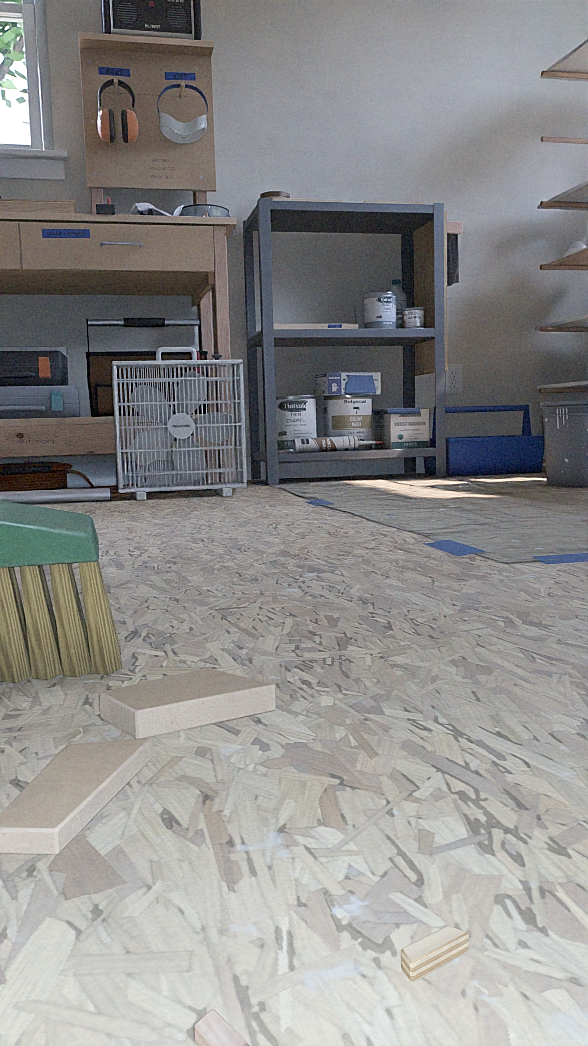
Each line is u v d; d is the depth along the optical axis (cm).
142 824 43.3
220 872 38.4
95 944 33.4
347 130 309.5
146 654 75.7
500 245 326.4
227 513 196.1
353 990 30.2
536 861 38.6
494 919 34.3
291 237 309.1
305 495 237.2
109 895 36.8
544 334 333.9
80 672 68.9
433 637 78.8
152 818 43.9
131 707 55.5
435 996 29.8
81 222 244.4
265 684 59.6
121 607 96.0
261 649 76.3
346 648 75.8
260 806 44.9
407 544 138.6
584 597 94.3
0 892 37.3
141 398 241.6
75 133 290.0
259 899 36.2
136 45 274.0
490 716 57.5
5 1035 28.5
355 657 72.8
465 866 38.3
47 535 64.2
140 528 171.5
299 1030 28.3
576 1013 28.8
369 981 30.7
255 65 300.4
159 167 283.4
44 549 64.6
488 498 212.1
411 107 313.7
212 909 35.5
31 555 64.5
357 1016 28.9
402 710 59.2
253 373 308.8
